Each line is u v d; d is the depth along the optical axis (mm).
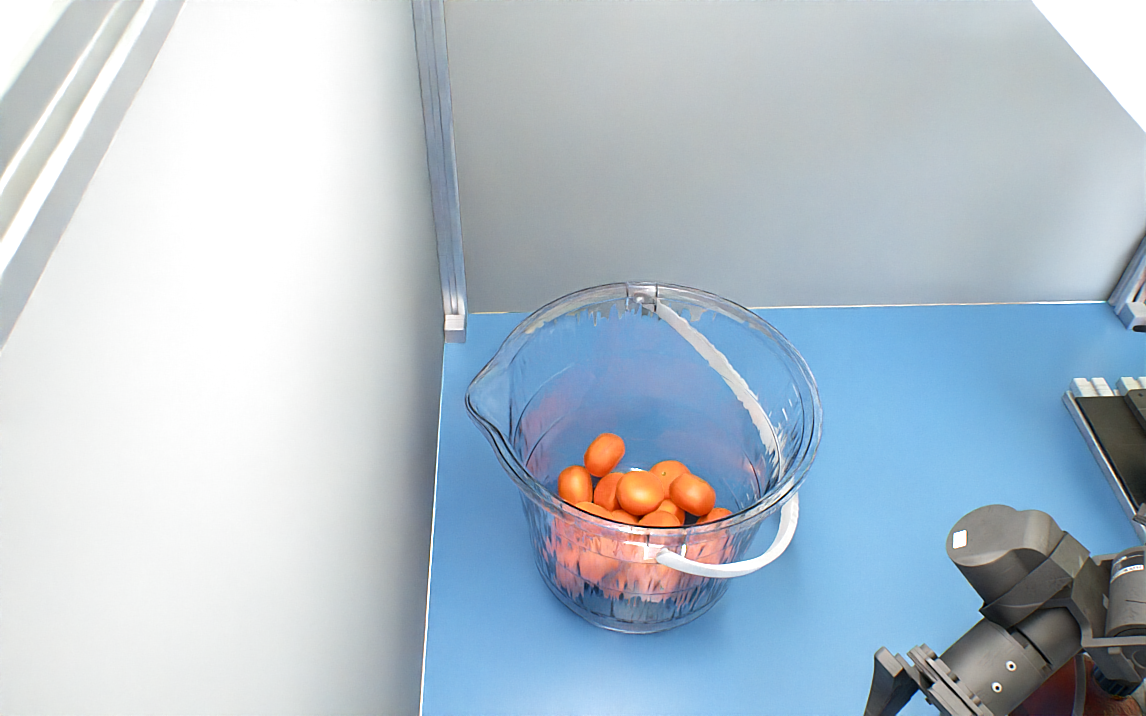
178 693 295
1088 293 1367
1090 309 1367
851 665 971
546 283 1295
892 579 1043
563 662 965
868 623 1005
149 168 281
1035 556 633
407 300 890
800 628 999
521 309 1327
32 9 164
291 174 453
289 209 448
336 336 553
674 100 1103
